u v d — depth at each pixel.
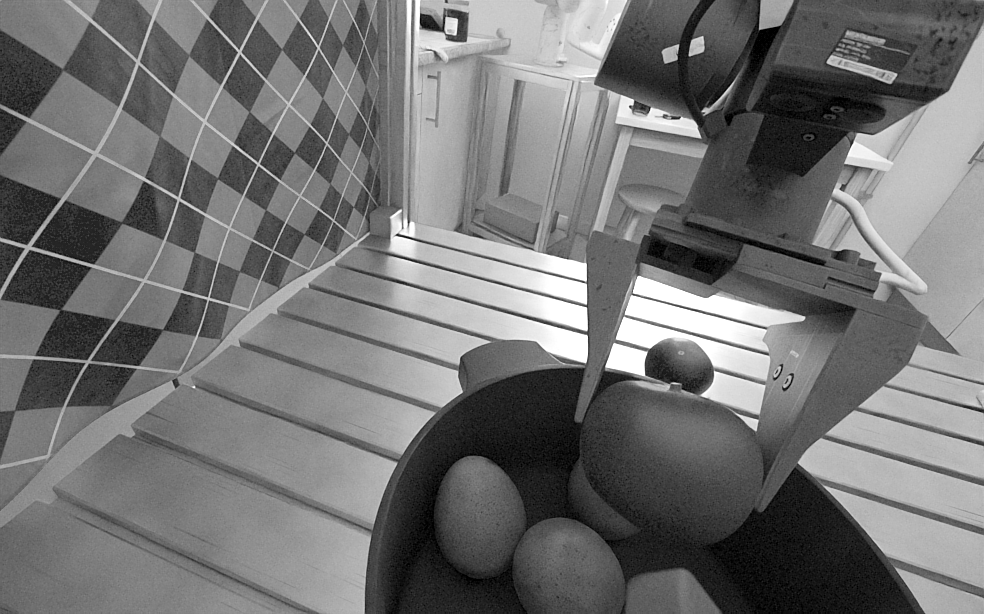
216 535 0.294
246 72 0.397
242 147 0.417
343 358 0.444
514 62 1.653
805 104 0.137
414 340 0.478
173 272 0.365
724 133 0.204
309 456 0.349
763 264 0.163
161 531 0.292
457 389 0.426
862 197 1.949
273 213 0.481
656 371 0.416
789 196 0.182
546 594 0.230
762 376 0.491
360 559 0.291
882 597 0.207
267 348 0.445
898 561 0.332
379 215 0.648
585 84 1.560
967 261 1.720
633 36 0.191
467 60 1.675
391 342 0.472
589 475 0.166
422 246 0.656
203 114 0.369
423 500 0.270
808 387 0.156
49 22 0.249
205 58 0.358
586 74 1.580
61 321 0.310
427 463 0.257
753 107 0.155
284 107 0.449
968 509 0.374
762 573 0.273
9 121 0.250
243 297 0.471
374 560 0.186
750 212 0.185
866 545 0.217
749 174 0.188
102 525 0.302
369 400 0.403
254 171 0.438
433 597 0.271
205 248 0.400
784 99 0.138
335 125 0.528
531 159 2.360
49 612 0.251
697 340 0.534
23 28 0.241
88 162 0.287
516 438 0.325
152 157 0.326
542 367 0.297
